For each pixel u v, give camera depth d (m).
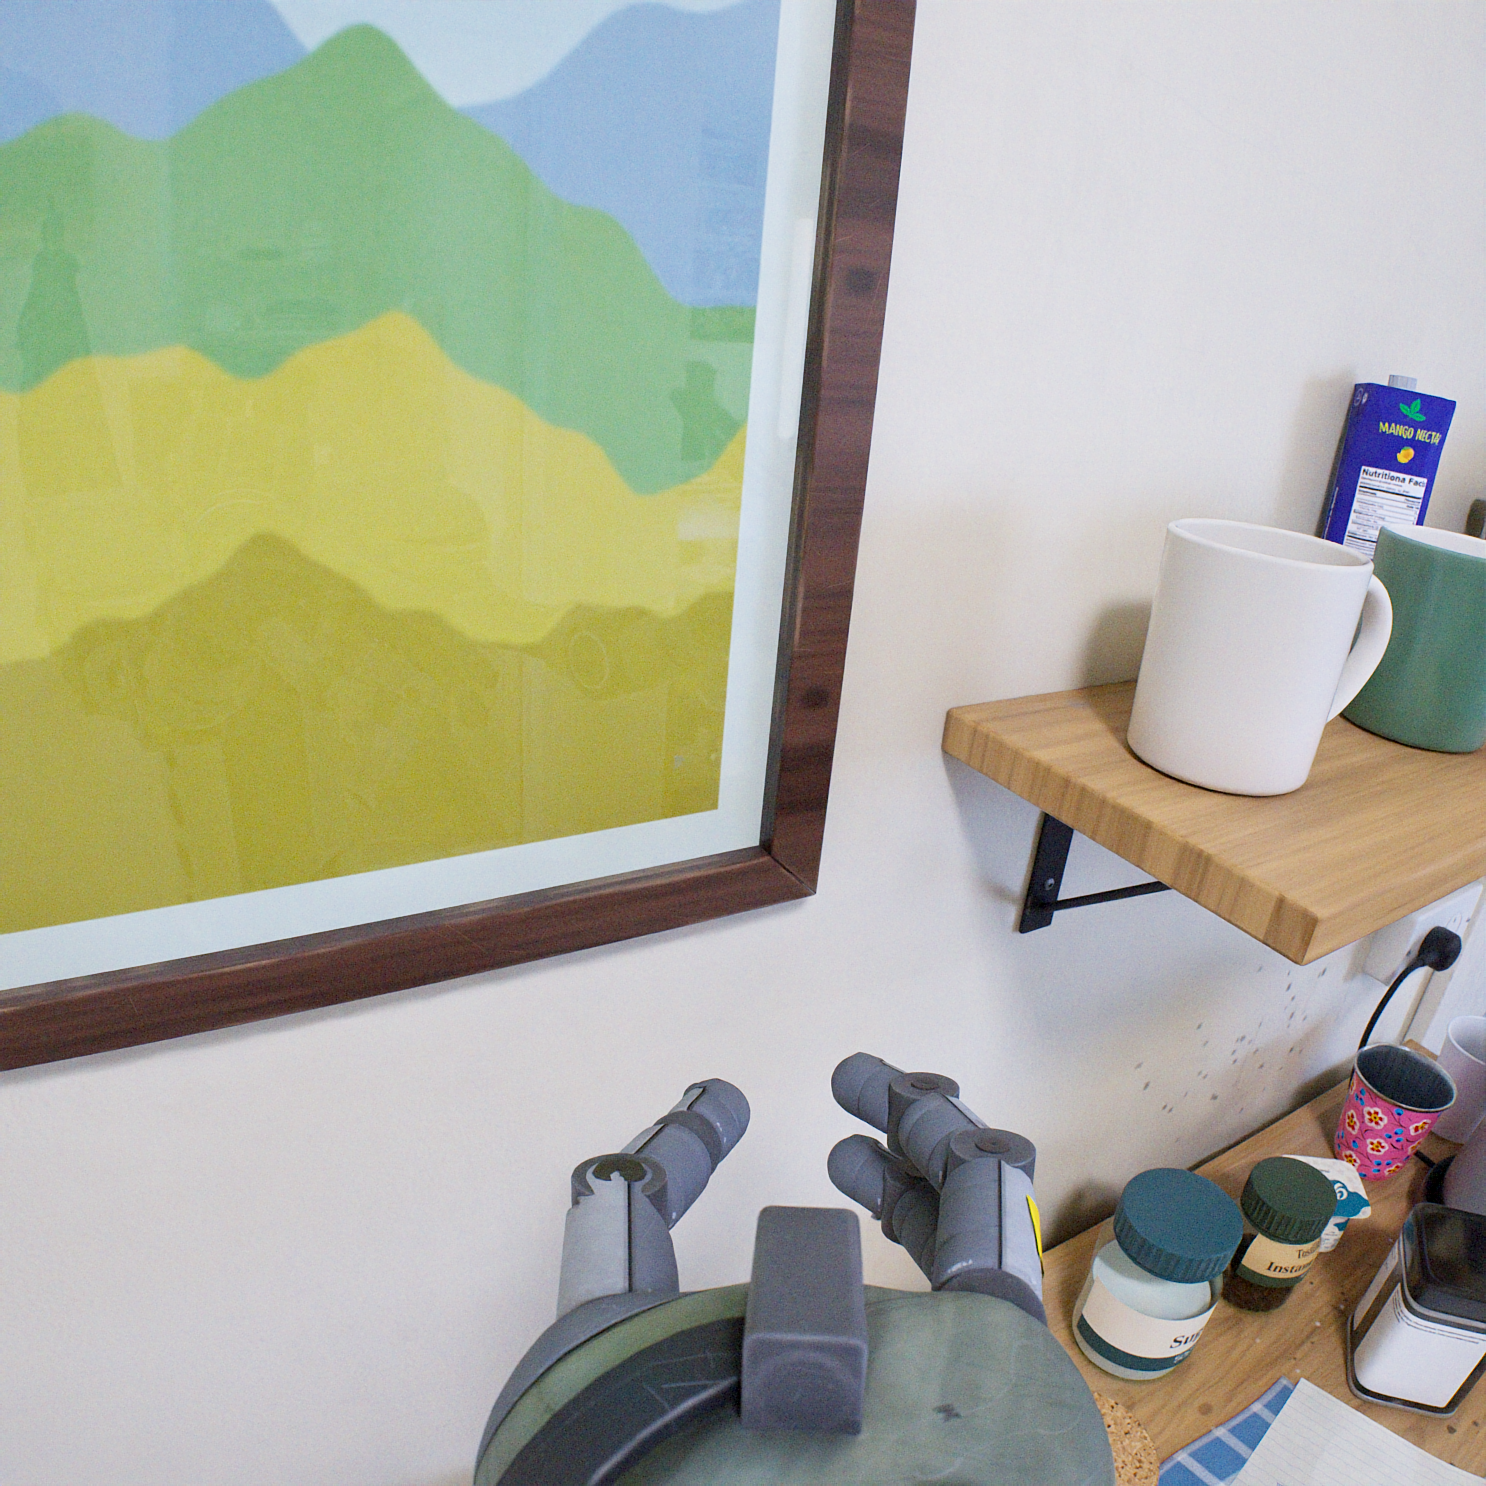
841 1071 0.256
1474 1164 0.676
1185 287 0.437
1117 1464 0.538
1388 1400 0.569
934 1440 0.117
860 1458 0.112
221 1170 0.373
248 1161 0.377
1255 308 0.464
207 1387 0.410
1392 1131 0.731
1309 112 0.434
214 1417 0.419
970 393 0.402
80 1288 0.360
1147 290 0.427
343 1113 0.390
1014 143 0.367
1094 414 0.439
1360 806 0.395
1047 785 0.415
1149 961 0.644
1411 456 0.501
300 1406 0.441
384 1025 0.384
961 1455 0.116
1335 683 0.382
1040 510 0.445
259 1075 0.366
